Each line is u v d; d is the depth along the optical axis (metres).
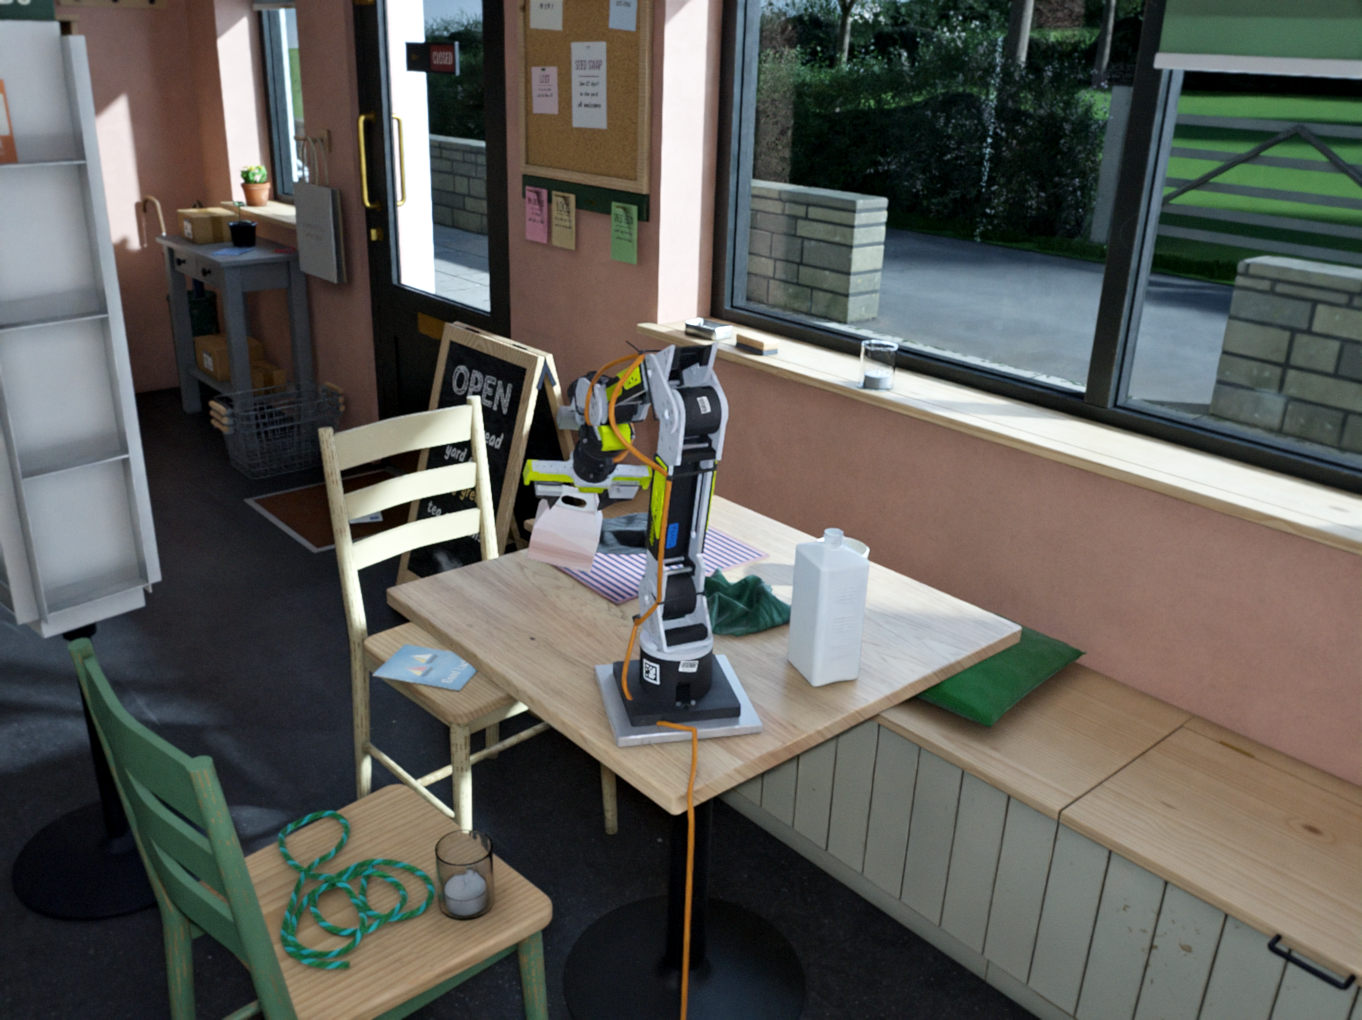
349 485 4.278
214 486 4.240
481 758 2.347
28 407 1.868
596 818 2.482
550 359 2.914
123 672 2.981
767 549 2.000
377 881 1.605
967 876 2.016
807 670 1.577
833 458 2.641
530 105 3.191
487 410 3.052
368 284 4.267
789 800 2.342
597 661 1.617
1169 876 1.680
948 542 2.442
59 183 1.812
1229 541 1.974
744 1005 1.983
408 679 2.113
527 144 3.242
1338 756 1.910
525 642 1.662
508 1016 1.963
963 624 1.757
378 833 1.703
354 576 2.239
